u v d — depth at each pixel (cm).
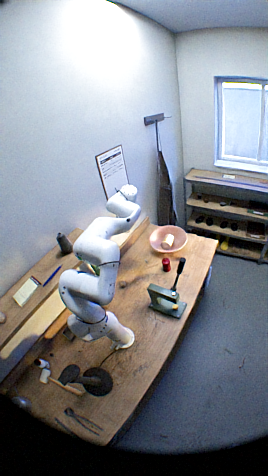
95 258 42.9
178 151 190.4
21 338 47.9
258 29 94.9
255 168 177.4
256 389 75.0
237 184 167.2
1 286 44.7
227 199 202.9
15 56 33.5
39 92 50.3
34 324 57.5
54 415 22.9
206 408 68.5
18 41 30.9
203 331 139.1
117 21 68.4
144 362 59.8
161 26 106.9
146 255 123.8
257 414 51.3
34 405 23.4
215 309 159.1
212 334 134.9
